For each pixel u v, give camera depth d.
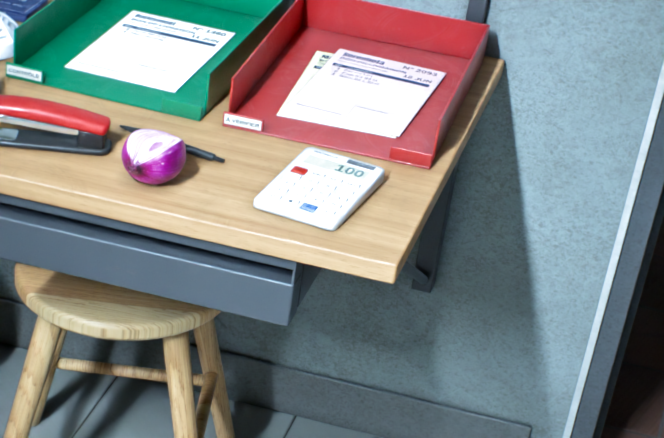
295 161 1.912
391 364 2.604
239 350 2.671
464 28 2.224
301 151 1.970
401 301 2.534
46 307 2.153
